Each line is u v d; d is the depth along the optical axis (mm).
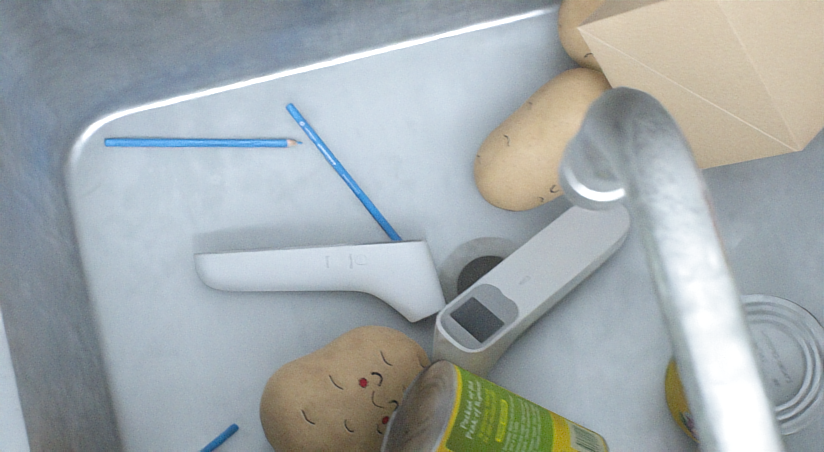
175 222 1028
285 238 1026
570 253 994
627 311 1017
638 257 1023
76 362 941
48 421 844
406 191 1032
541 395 1006
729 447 430
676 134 456
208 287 1020
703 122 923
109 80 999
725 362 433
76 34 927
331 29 1009
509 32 1053
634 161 452
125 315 1016
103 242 1026
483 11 1042
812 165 1035
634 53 926
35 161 970
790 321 914
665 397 1004
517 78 1047
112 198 1031
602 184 525
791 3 898
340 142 1039
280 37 1002
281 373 956
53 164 1012
